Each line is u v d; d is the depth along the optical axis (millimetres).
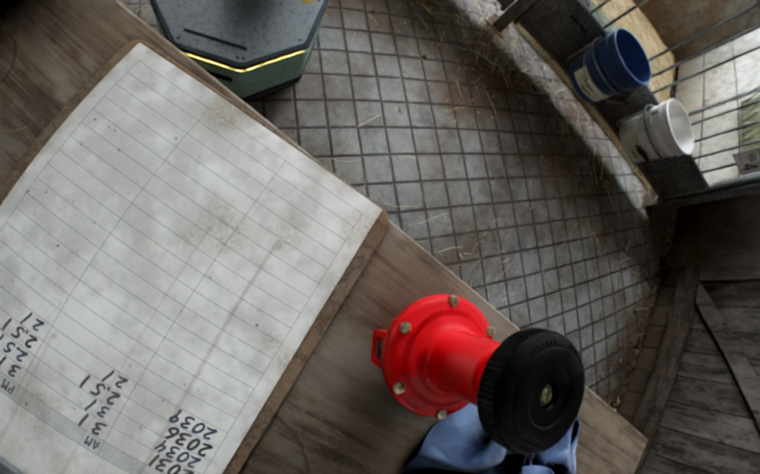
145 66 190
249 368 194
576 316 1469
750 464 839
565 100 1633
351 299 227
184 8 763
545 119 1548
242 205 204
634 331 1641
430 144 1284
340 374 218
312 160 224
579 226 1542
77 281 164
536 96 1548
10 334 144
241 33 813
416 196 1234
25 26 163
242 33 814
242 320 196
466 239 1289
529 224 1418
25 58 163
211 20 787
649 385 1433
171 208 189
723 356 1207
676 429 1192
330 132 1147
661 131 1169
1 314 143
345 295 222
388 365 183
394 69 1271
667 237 1885
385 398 226
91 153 174
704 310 1408
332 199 225
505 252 1351
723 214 1654
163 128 191
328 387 214
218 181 201
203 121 201
